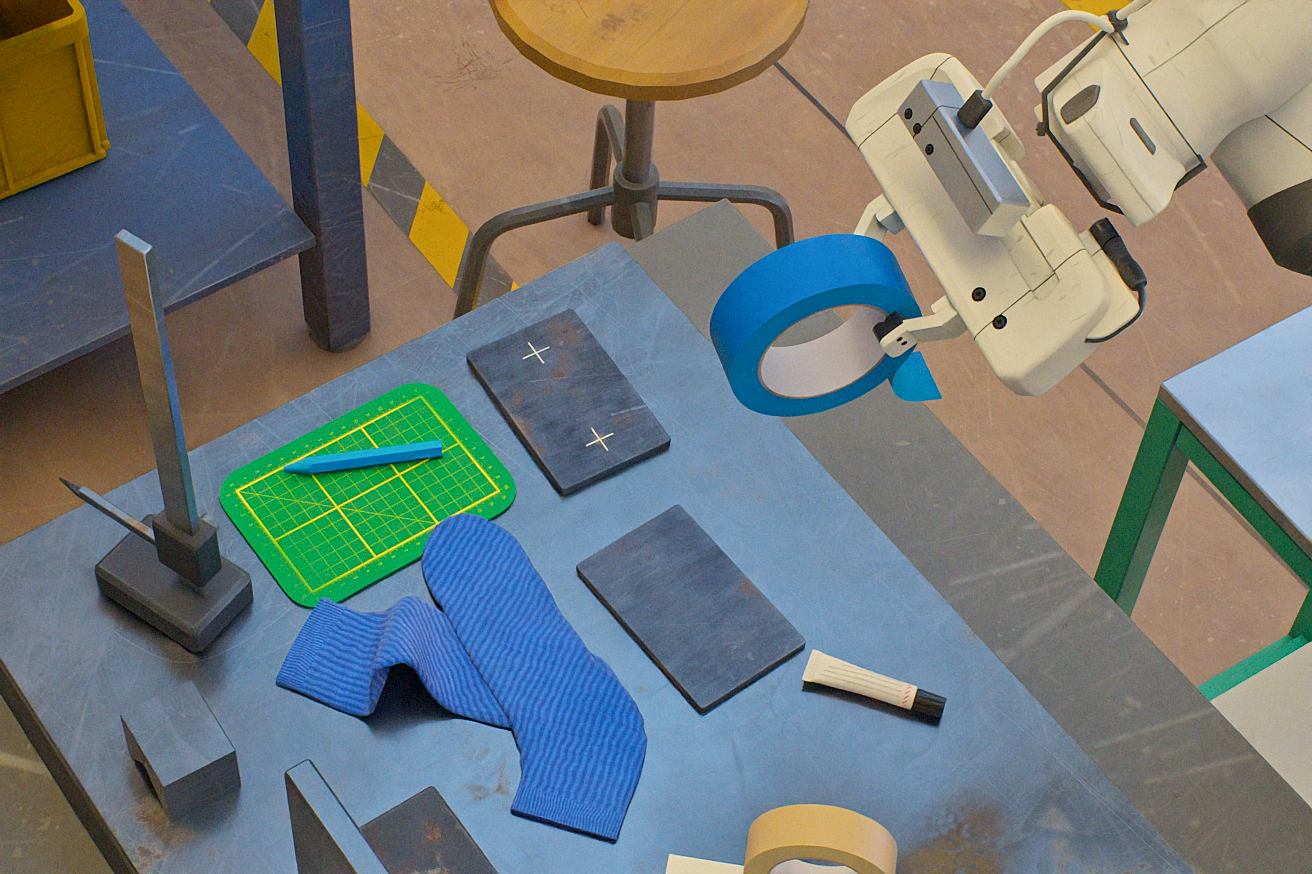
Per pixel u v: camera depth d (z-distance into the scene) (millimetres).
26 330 2604
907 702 1579
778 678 1599
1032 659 1720
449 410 1716
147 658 1582
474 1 3264
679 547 1651
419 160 3081
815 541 1668
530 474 1689
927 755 1570
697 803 1539
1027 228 1275
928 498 1801
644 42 2370
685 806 1538
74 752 1538
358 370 1737
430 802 1509
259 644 1593
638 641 1609
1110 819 1548
